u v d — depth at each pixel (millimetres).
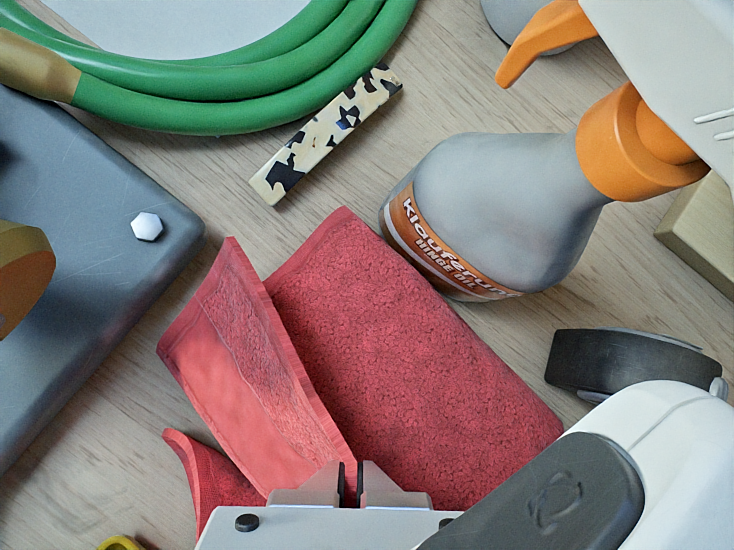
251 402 251
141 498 287
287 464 242
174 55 317
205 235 286
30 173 262
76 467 283
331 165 328
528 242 224
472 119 349
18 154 262
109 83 274
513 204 210
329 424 205
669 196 369
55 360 255
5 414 248
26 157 263
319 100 316
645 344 285
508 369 312
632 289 356
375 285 294
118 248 266
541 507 66
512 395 303
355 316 292
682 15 118
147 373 294
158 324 298
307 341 292
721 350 363
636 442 64
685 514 53
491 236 234
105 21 312
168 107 284
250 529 146
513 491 71
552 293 345
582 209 196
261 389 245
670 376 279
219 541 142
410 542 144
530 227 213
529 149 207
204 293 271
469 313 333
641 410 67
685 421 61
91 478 283
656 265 361
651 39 126
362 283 296
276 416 239
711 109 131
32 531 276
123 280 264
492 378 302
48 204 262
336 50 319
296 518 153
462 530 72
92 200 266
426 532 148
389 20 328
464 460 284
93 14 311
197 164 313
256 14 330
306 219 321
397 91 328
